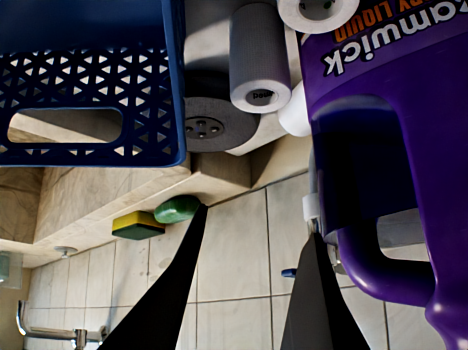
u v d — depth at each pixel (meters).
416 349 0.320
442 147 0.146
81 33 0.289
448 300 0.137
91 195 0.692
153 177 0.524
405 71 0.167
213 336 0.533
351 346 0.097
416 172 0.151
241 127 0.385
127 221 0.664
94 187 0.689
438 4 0.164
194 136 0.399
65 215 0.787
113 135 0.427
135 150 0.442
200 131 0.389
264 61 0.249
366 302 0.375
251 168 0.582
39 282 1.262
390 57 0.175
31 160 0.269
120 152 0.442
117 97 0.293
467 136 0.140
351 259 0.193
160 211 0.594
